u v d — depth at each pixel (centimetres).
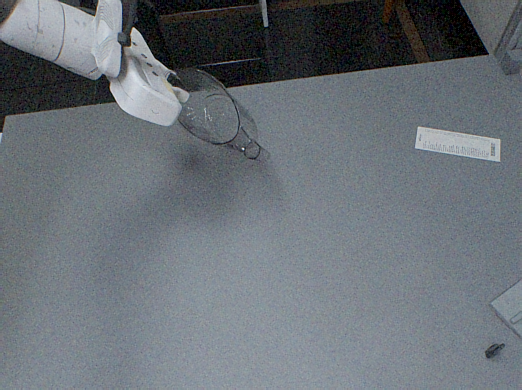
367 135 82.0
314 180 77.2
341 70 195.4
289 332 64.4
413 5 216.6
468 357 62.6
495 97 86.4
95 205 75.0
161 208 74.7
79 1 219.2
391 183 76.8
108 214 74.1
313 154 80.0
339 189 76.3
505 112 84.5
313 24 210.3
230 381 61.2
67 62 47.2
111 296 67.2
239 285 67.9
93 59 48.0
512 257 70.0
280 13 214.4
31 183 77.3
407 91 87.3
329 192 76.0
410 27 208.8
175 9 216.3
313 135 82.1
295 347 63.4
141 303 66.6
